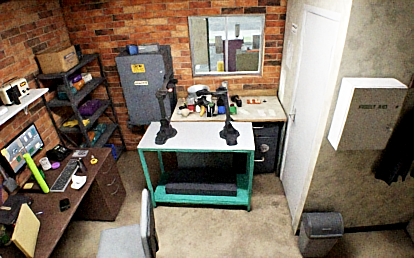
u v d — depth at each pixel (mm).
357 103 1326
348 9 1207
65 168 2165
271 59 2796
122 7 2539
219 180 2667
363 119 1382
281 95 2839
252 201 2699
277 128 2706
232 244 2255
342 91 1413
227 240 2295
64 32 2633
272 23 2574
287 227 2382
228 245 2248
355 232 2255
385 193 1942
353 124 1404
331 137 1584
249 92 3017
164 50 2702
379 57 1317
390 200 1992
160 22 2619
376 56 1316
